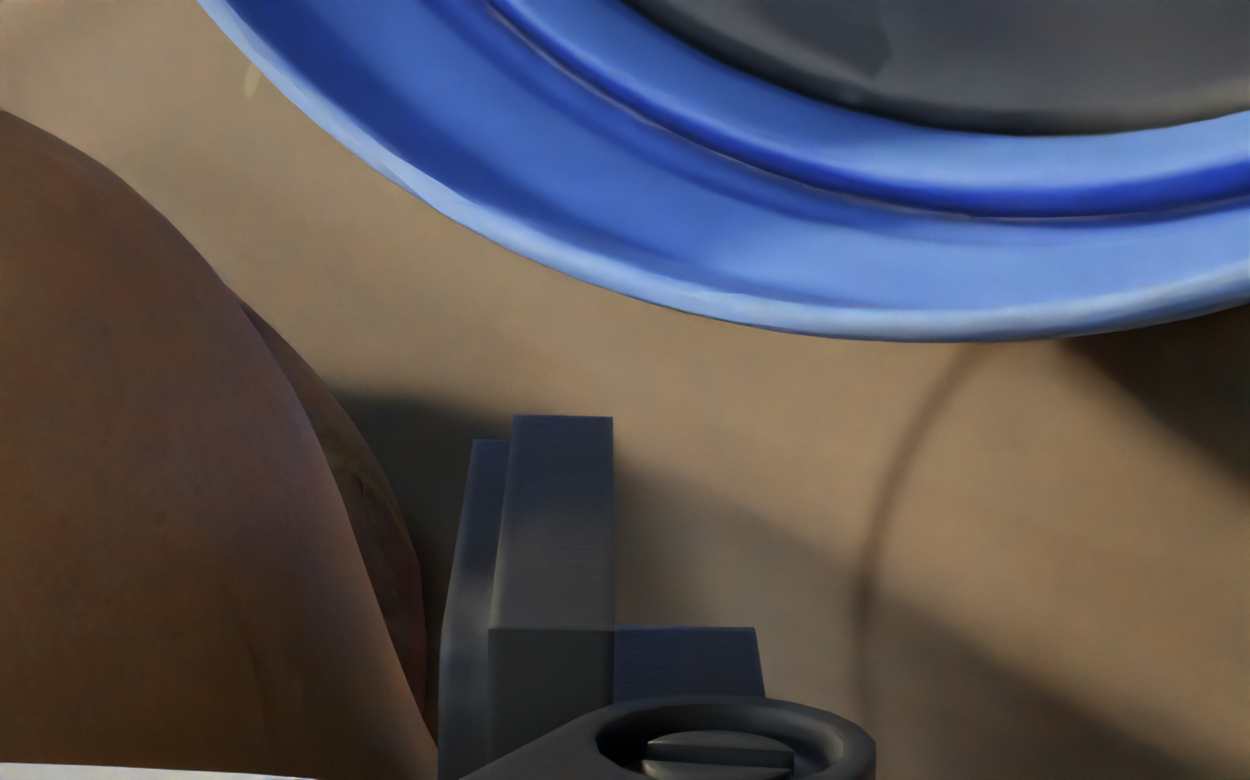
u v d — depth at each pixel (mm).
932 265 259
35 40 332
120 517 153
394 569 281
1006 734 282
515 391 305
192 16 320
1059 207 260
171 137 324
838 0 277
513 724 130
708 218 269
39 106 332
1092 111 266
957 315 240
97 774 100
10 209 159
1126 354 272
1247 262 227
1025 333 237
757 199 273
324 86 271
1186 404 269
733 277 262
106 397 155
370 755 167
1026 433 277
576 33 281
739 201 270
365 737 167
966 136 268
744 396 292
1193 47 261
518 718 130
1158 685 274
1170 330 269
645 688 148
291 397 174
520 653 130
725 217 269
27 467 150
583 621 131
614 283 255
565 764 122
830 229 266
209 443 160
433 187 264
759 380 291
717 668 151
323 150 314
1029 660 280
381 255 312
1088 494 275
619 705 128
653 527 299
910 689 287
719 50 283
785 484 291
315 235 316
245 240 320
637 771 127
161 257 166
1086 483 275
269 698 158
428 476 312
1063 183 257
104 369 156
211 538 157
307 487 170
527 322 304
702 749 126
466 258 306
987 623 282
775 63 281
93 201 164
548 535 143
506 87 280
